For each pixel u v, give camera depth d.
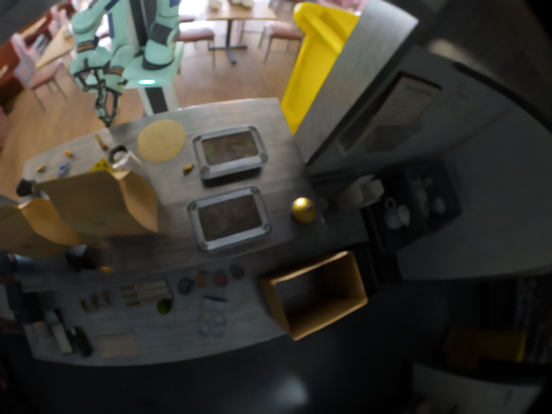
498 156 0.631
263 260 0.817
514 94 0.139
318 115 0.560
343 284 0.708
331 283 0.798
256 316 0.751
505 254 0.630
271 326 0.748
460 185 0.973
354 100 0.404
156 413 1.107
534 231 0.402
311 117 0.598
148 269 0.542
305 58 1.186
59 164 0.567
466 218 0.955
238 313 0.744
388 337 1.620
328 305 0.701
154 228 0.547
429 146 0.874
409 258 1.553
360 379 1.458
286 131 0.744
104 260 0.522
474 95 0.385
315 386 1.402
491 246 0.750
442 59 0.257
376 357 1.544
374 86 0.353
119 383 1.138
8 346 0.807
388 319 1.674
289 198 0.671
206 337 0.698
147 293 0.701
